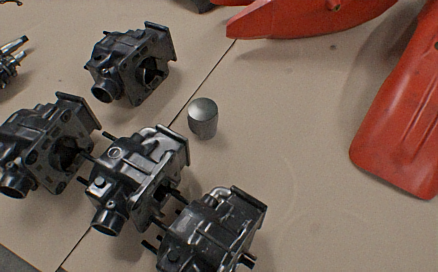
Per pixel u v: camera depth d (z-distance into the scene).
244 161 0.653
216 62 0.784
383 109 0.634
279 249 0.566
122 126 0.687
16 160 0.553
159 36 0.696
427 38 0.675
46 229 0.574
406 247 0.570
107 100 0.674
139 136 0.575
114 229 0.512
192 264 0.471
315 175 0.639
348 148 0.672
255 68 0.782
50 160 0.555
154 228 0.582
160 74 0.702
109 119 0.697
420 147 0.602
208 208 0.502
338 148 0.671
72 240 0.564
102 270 0.544
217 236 0.467
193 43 0.817
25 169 0.550
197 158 0.655
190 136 0.681
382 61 0.800
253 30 0.759
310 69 0.783
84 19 0.864
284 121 0.704
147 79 0.710
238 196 0.521
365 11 0.776
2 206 0.597
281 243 0.571
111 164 0.528
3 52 0.756
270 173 0.640
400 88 0.633
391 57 0.807
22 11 0.877
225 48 0.809
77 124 0.596
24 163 0.518
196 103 0.645
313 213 0.600
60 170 0.559
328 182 0.632
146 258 0.555
